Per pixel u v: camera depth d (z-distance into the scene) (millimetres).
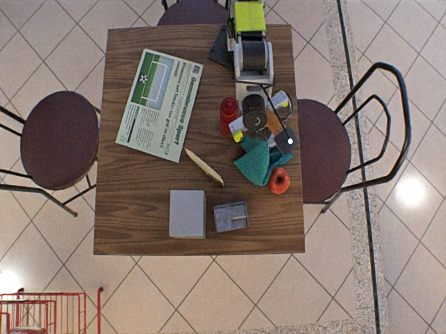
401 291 1845
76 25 2039
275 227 1055
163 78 1150
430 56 2142
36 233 1783
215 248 1044
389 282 1856
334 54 1987
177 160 1093
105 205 1071
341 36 2012
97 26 2035
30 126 1421
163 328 1686
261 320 1693
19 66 1987
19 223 1793
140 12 2051
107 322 1691
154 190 1080
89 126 1419
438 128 2040
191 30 1194
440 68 2125
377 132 2035
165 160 1100
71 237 1779
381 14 2205
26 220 1797
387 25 2188
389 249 1894
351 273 1735
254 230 1054
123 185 1084
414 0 2231
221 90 1147
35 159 1391
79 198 1821
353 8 2213
